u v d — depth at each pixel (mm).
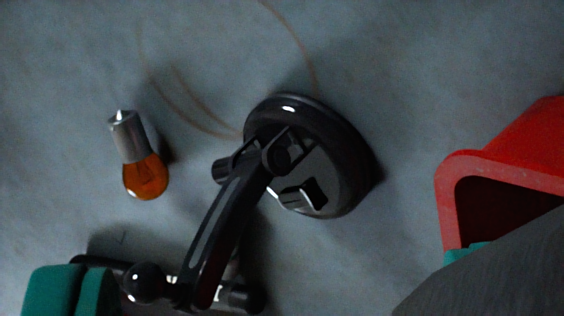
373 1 534
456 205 483
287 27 571
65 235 775
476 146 547
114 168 707
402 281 623
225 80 614
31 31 680
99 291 179
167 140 666
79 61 671
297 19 565
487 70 521
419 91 548
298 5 560
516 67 511
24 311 177
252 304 684
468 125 543
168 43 623
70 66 677
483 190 494
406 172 580
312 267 657
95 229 752
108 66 659
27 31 682
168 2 606
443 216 490
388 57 547
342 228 626
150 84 648
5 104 732
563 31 489
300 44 572
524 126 486
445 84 537
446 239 496
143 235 728
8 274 842
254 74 600
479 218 497
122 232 738
